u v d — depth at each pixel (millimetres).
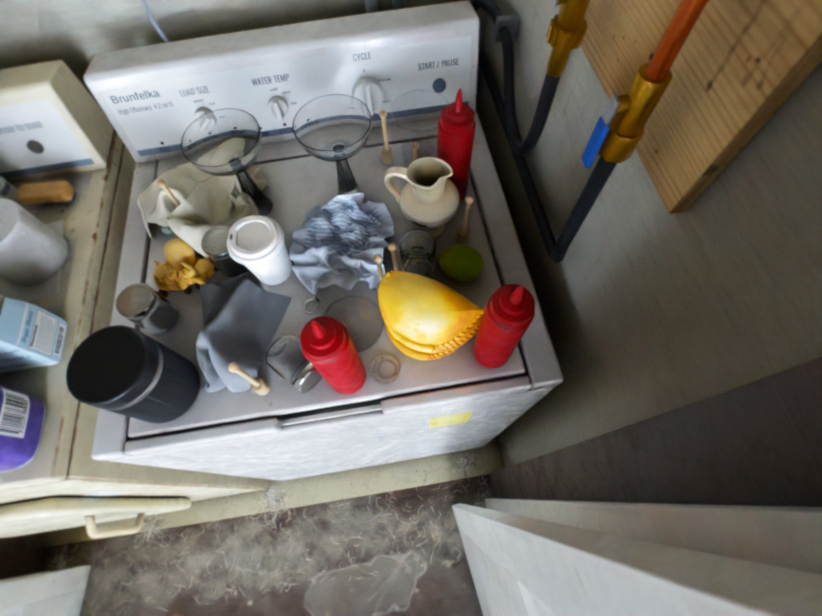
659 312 453
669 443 374
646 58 381
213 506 1382
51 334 622
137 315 578
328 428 634
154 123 745
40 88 675
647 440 409
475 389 592
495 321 467
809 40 239
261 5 779
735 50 289
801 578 120
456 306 526
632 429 435
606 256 545
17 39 758
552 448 885
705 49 314
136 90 699
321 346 438
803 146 271
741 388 283
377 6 775
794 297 295
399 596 1259
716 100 312
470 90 784
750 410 278
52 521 816
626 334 527
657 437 392
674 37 290
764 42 267
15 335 563
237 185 698
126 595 1283
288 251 699
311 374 561
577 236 618
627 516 400
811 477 240
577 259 630
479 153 774
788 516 220
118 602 1276
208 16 781
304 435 656
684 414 347
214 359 577
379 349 621
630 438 442
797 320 295
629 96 339
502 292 455
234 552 1323
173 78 695
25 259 643
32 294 684
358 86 728
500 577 662
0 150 739
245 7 778
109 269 752
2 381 623
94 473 638
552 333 781
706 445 326
